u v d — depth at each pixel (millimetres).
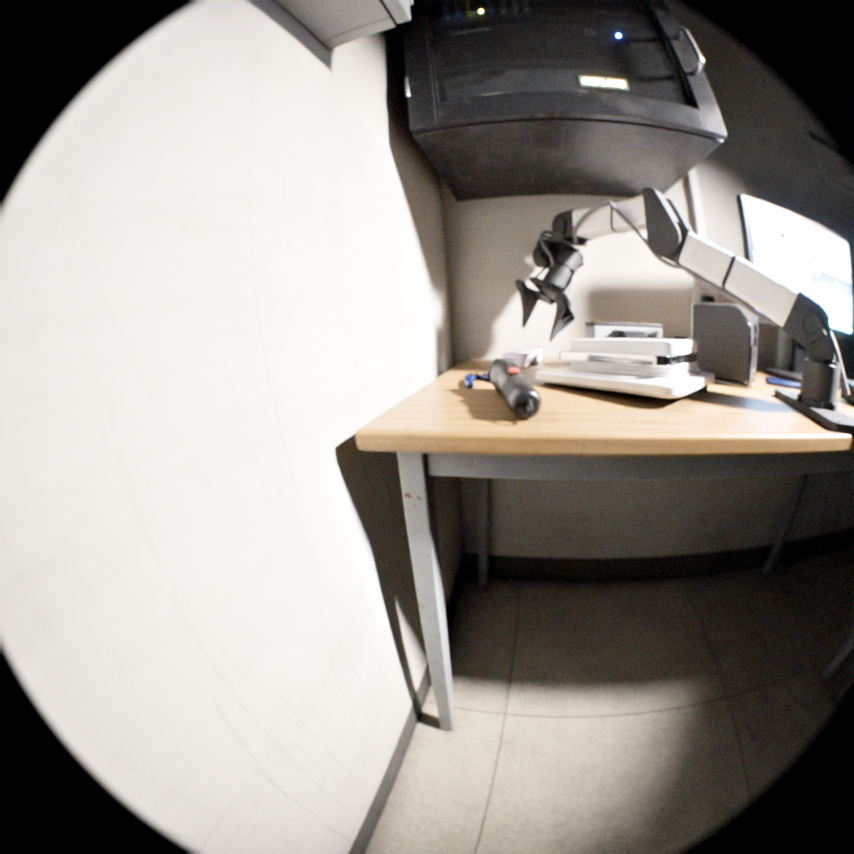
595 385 382
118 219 96
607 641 732
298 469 276
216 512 185
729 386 408
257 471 227
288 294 252
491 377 410
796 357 464
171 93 87
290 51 163
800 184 385
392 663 463
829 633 375
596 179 546
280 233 231
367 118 336
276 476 248
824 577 570
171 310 146
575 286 735
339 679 309
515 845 258
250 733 166
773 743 225
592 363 444
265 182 200
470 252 775
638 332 526
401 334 512
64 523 82
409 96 364
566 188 619
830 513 628
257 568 218
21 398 62
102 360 106
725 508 775
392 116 413
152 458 140
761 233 385
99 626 87
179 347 156
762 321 446
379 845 269
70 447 90
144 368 133
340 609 330
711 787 226
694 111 250
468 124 382
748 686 415
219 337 187
